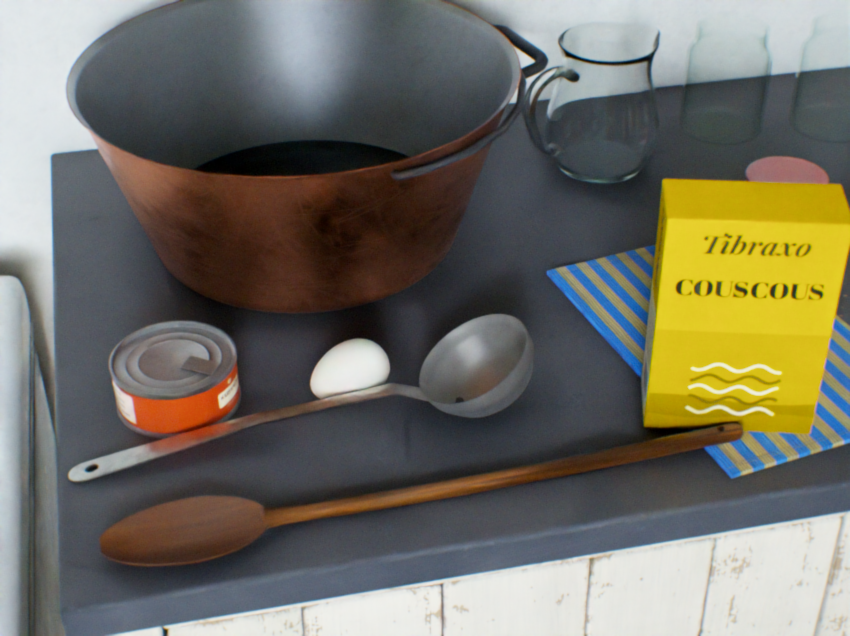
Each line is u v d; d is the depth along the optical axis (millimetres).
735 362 901
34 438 1139
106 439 944
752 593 983
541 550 876
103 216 1181
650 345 917
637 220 1167
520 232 1154
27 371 1159
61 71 1233
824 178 1194
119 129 1114
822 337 885
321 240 986
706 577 962
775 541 955
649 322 932
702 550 944
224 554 840
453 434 945
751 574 970
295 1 1198
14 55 1215
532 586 929
